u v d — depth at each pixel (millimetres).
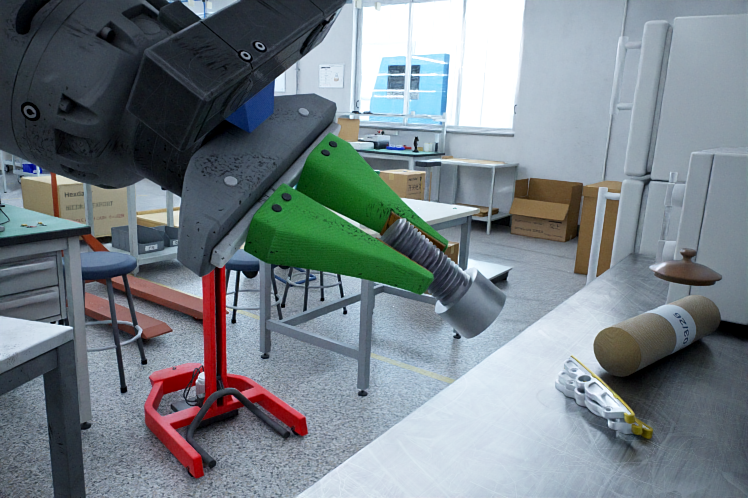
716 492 493
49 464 1961
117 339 2446
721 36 1265
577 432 579
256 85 238
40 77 242
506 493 479
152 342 3012
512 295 4116
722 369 749
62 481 729
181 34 203
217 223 235
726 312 895
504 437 564
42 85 243
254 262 2954
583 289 1087
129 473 1932
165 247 4468
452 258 4006
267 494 1858
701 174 886
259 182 258
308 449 2117
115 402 2389
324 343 2621
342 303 3188
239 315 3466
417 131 7379
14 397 2392
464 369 2857
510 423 591
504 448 545
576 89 6172
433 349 3088
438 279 278
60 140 258
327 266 269
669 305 801
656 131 1380
